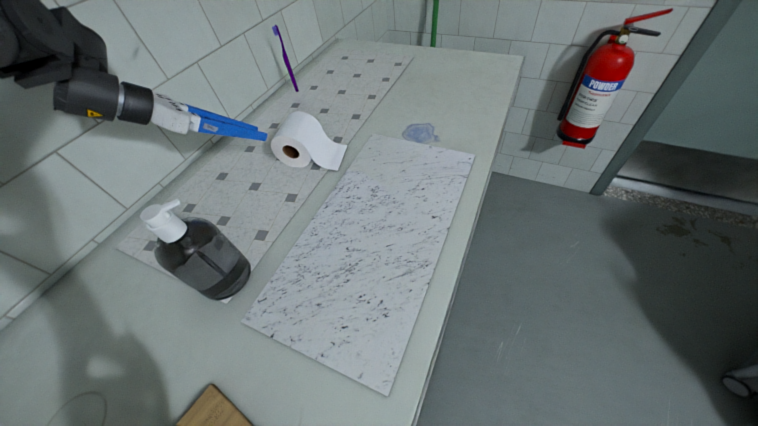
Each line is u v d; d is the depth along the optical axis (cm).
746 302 120.5
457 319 126.9
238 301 45.0
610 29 107.0
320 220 53.1
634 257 137.3
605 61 102.0
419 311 41.7
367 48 97.3
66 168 48.0
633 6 99.9
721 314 118.6
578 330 119.9
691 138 138.5
